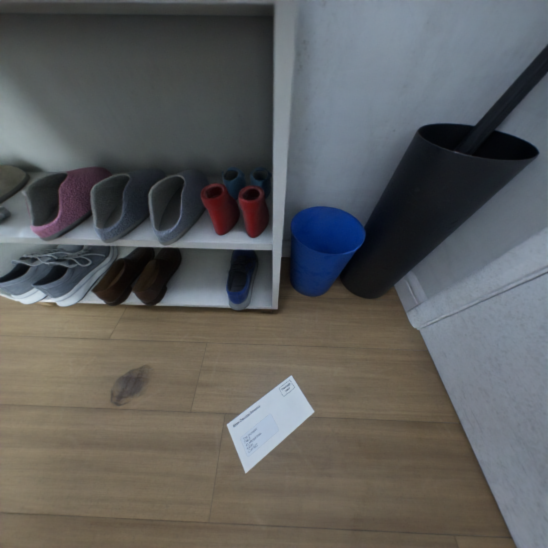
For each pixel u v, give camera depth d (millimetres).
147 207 375
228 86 349
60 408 480
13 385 510
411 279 630
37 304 658
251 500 389
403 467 420
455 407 477
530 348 341
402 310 654
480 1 283
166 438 447
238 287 581
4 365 540
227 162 464
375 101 383
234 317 634
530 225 346
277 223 293
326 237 648
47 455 428
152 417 471
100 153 456
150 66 331
